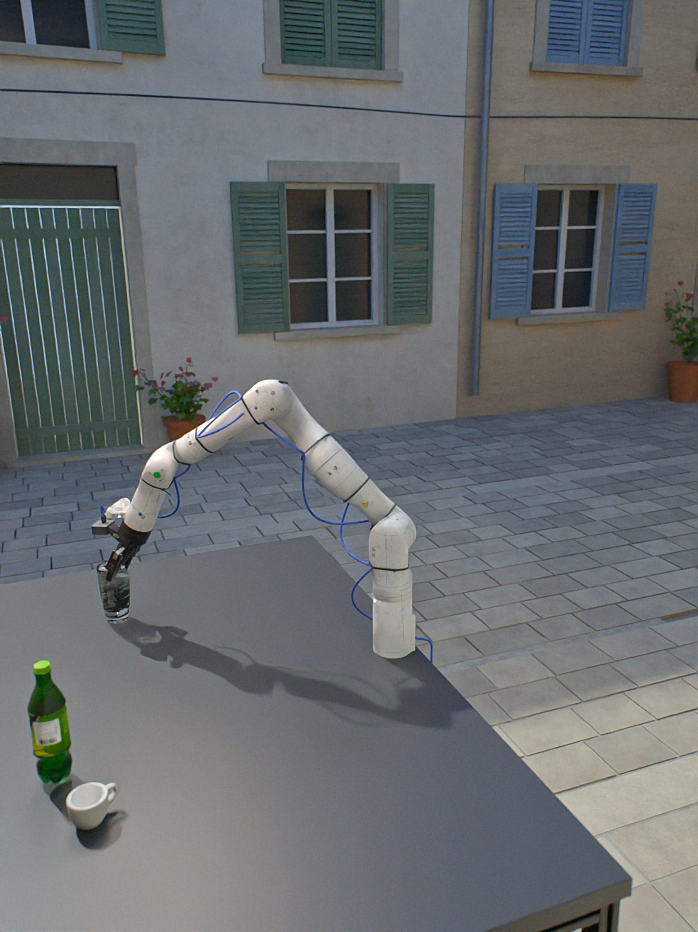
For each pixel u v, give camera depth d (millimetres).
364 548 4690
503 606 3929
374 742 1487
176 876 1189
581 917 1181
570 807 2569
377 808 1319
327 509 5379
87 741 1508
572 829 1270
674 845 2414
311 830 1273
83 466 6486
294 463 6477
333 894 1152
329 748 1472
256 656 1797
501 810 1311
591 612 3860
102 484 5992
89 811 1262
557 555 4543
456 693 1641
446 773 1401
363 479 1742
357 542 4784
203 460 6614
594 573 4304
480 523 5070
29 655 1822
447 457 6589
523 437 7205
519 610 3885
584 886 1162
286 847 1239
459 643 3582
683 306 8489
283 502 5528
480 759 1437
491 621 3778
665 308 8309
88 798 1317
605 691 3197
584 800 2600
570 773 2720
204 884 1174
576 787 2661
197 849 1239
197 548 4727
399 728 1528
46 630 1936
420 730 1521
